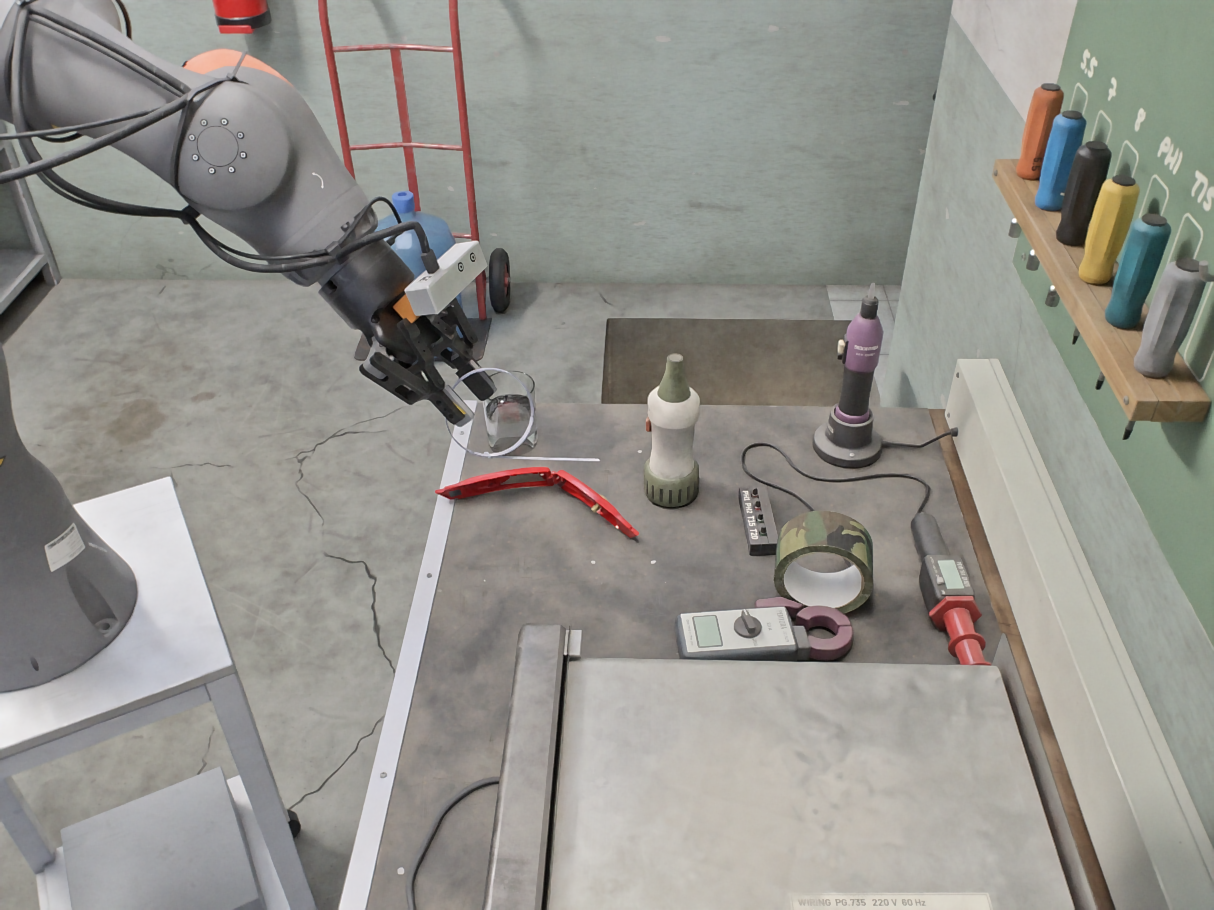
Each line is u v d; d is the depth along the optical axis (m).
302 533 2.713
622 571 1.321
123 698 1.217
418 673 1.201
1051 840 0.737
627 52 3.179
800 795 0.766
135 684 1.232
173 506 1.471
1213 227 0.890
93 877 1.647
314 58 3.223
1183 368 0.924
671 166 3.396
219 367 3.295
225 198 0.853
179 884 1.637
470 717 1.154
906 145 3.326
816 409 1.575
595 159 3.390
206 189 0.847
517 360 3.306
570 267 3.633
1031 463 1.301
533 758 0.775
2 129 3.370
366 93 3.284
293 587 2.566
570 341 3.386
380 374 0.932
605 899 0.708
